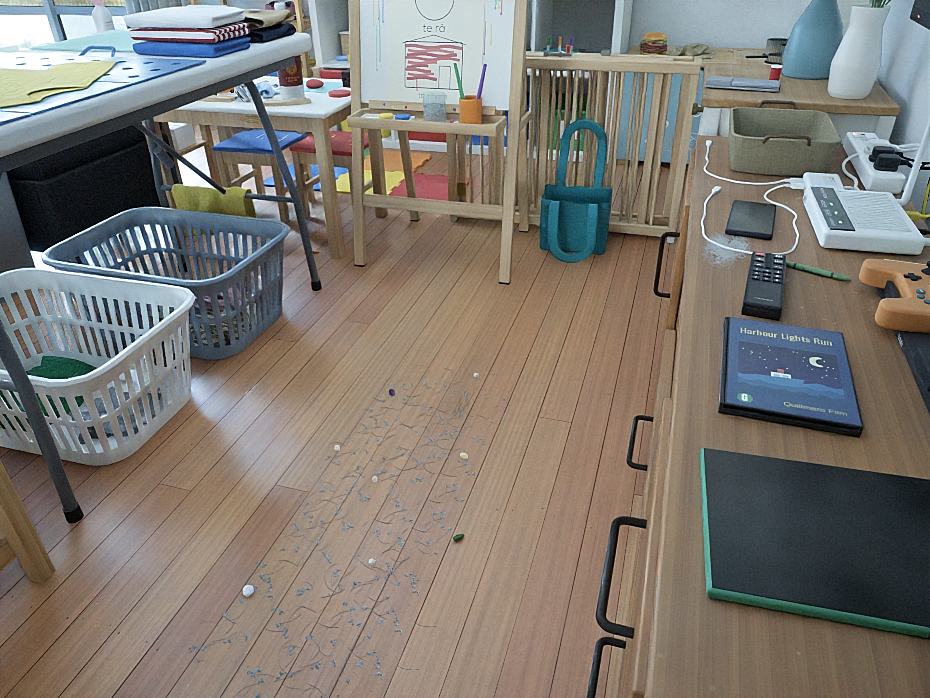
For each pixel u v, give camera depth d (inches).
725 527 22.58
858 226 41.23
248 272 70.79
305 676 42.02
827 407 27.69
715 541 22.09
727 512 23.14
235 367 71.24
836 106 61.26
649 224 95.39
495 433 61.33
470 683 41.42
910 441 26.67
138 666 42.82
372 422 63.02
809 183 48.67
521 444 59.98
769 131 60.13
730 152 54.14
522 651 43.15
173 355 73.46
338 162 99.90
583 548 50.04
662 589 21.10
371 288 85.78
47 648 44.01
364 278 88.20
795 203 48.35
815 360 30.57
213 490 55.92
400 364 71.09
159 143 69.86
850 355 31.86
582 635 44.02
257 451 59.91
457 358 71.83
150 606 46.55
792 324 34.34
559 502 53.99
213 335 73.63
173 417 64.26
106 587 47.96
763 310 34.68
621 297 82.45
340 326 77.95
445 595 46.82
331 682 41.66
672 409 28.83
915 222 45.02
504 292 84.15
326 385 68.16
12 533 45.70
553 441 60.24
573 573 48.16
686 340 33.26
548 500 54.20
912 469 25.35
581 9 128.79
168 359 61.42
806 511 23.10
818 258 40.72
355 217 88.87
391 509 53.72
